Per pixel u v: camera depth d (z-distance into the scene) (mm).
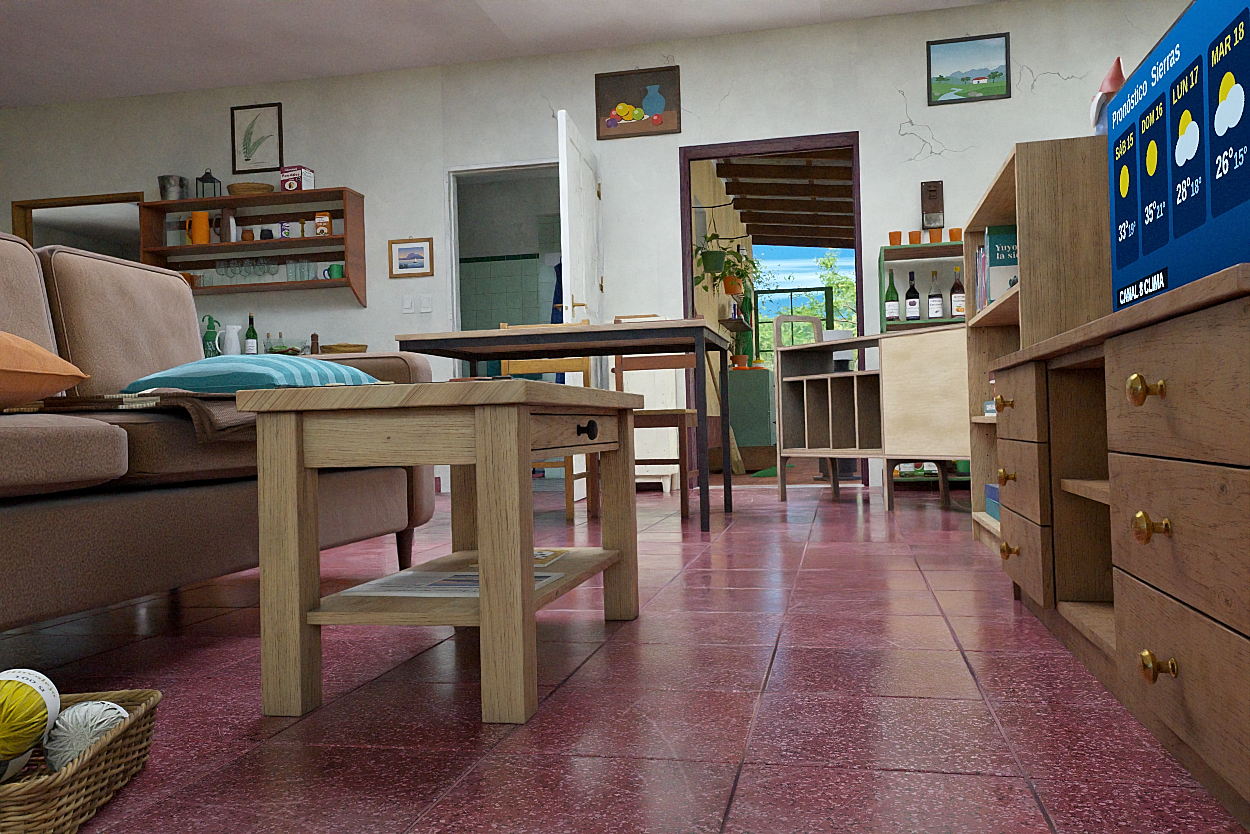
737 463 7201
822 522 3845
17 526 1389
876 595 2228
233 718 1404
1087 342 1327
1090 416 1679
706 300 8314
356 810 1047
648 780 1108
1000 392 2082
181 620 2169
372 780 1135
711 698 1428
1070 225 2201
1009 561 2039
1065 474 1686
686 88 6078
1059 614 1734
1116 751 1171
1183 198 1522
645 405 5798
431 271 6397
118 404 1669
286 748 1261
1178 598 1007
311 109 6603
